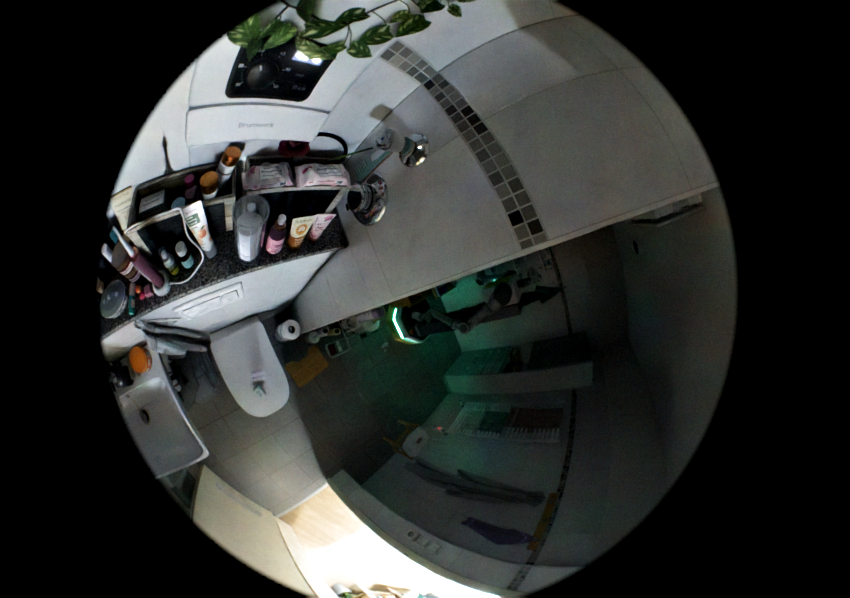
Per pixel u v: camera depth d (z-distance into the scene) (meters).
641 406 0.652
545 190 0.236
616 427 0.712
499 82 0.190
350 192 0.432
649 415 0.517
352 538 0.815
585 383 1.328
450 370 2.491
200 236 0.206
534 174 0.237
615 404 0.903
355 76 0.149
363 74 0.199
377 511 0.731
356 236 0.534
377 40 0.077
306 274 0.707
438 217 0.368
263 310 0.911
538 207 0.253
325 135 0.325
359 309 0.632
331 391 1.465
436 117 0.289
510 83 0.181
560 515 0.390
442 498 0.951
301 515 0.703
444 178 0.332
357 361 1.741
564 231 0.239
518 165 0.247
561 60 0.095
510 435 1.288
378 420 1.687
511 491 0.715
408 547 0.416
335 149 0.396
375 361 1.884
